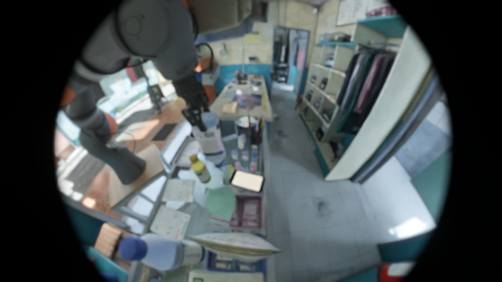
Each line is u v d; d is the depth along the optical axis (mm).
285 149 1934
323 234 992
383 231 859
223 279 206
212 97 3068
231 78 3005
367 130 842
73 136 1630
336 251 841
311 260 820
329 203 1242
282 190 1409
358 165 1234
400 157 1605
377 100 645
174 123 2583
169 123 2601
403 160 1527
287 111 2949
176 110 3159
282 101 3448
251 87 1569
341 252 823
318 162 1723
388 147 878
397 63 409
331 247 880
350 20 977
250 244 149
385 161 991
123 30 76
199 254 232
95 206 952
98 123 294
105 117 332
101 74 126
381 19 378
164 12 89
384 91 571
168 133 2288
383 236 818
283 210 1225
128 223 941
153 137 2199
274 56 4556
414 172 1255
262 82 1817
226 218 359
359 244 837
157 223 319
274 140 2099
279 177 1548
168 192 414
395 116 695
